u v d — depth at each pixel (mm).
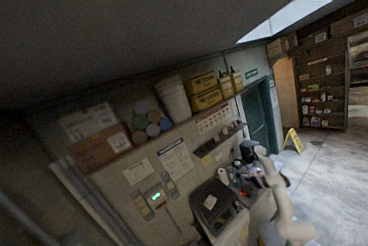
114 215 1017
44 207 653
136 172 1174
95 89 969
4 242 416
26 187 616
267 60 2111
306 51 2335
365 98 2997
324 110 2499
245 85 1861
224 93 1221
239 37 1286
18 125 737
